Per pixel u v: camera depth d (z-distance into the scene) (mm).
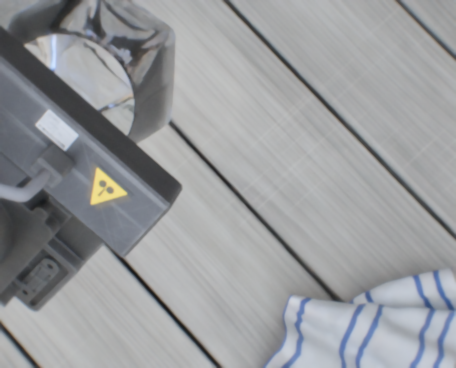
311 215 826
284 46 849
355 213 826
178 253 823
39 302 580
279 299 815
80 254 553
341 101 841
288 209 827
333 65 846
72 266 551
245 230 825
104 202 464
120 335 813
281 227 825
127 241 467
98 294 819
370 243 821
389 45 848
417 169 830
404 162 832
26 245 526
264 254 822
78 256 555
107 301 818
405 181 831
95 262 823
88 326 815
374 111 839
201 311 815
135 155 472
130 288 819
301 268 820
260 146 836
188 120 841
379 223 824
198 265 821
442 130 835
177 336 812
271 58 848
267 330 812
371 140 835
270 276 819
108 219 466
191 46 851
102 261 823
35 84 457
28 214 512
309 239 823
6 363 812
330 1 855
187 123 840
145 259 823
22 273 575
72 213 468
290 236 824
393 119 838
